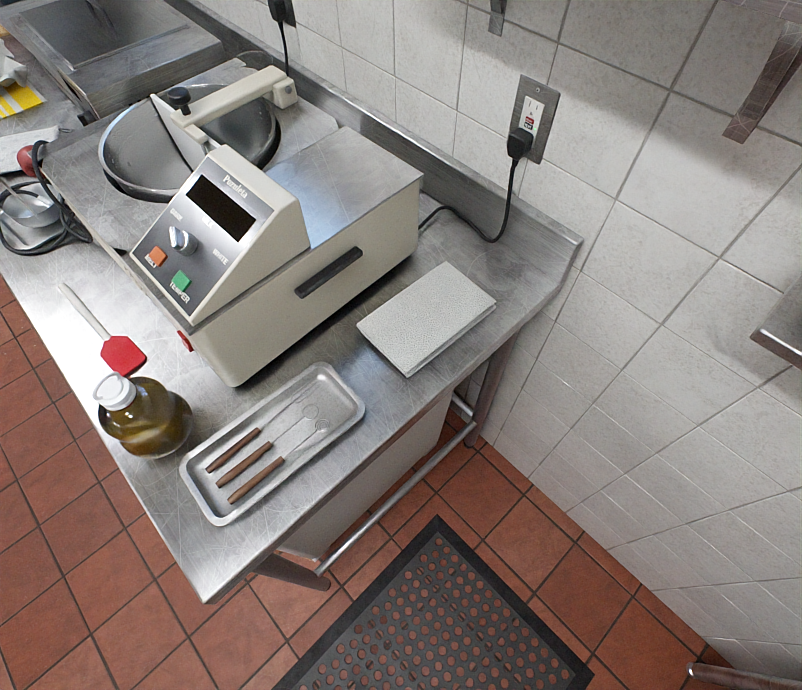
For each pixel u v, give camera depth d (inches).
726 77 18.09
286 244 22.70
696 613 47.36
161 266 22.60
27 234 34.82
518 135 26.05
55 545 56.26
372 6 29.61
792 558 31.90
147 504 24.08
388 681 48.10
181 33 39.40
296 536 38.27
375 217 26.30
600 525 51.60
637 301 28.23
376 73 33.29
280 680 48.61
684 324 26.66
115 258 27.28
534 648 49.37
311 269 25.02
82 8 41.54
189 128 27.28
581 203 26.90
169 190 25.88
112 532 56.89
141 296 31.46
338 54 35.20
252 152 34.16
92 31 39.23
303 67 39.40
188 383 27.83
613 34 20.13
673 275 25.24
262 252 21.84
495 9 23.26
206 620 51.79
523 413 48.99
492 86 26.51
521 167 28.62
